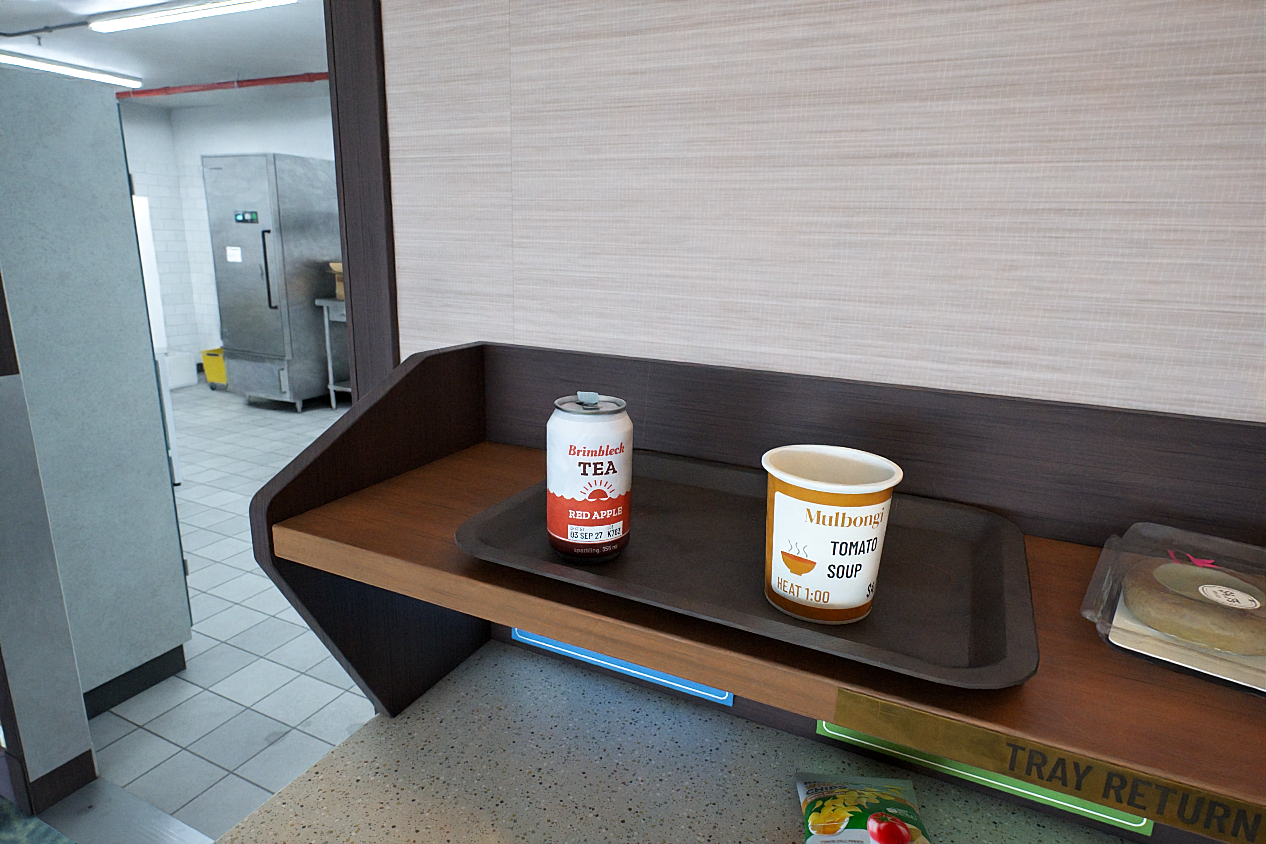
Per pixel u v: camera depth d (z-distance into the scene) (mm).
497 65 778
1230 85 523
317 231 5502
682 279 739
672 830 643
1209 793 335
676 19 685
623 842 629
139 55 4506
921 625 464
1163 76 539
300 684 2276
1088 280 587
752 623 425
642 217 743
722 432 733
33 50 4456
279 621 2638
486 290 848
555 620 488
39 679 1705
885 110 624
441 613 832
